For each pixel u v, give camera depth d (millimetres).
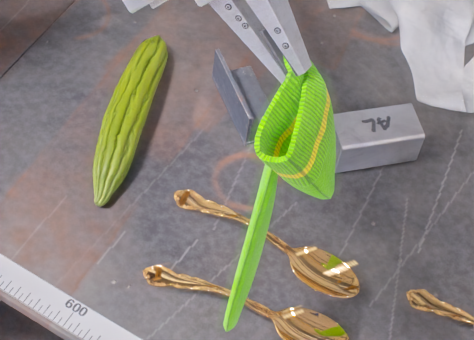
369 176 1054
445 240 1021
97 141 1047
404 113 1048
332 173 706
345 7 1174
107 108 1034
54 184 1015
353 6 1176
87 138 1047
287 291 976
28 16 1126
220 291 947
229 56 1120
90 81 1086
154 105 1077
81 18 1131
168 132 1060
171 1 1155
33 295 948
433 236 1023
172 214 1009
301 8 1167
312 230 1014
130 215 1004
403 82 1123
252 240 755
